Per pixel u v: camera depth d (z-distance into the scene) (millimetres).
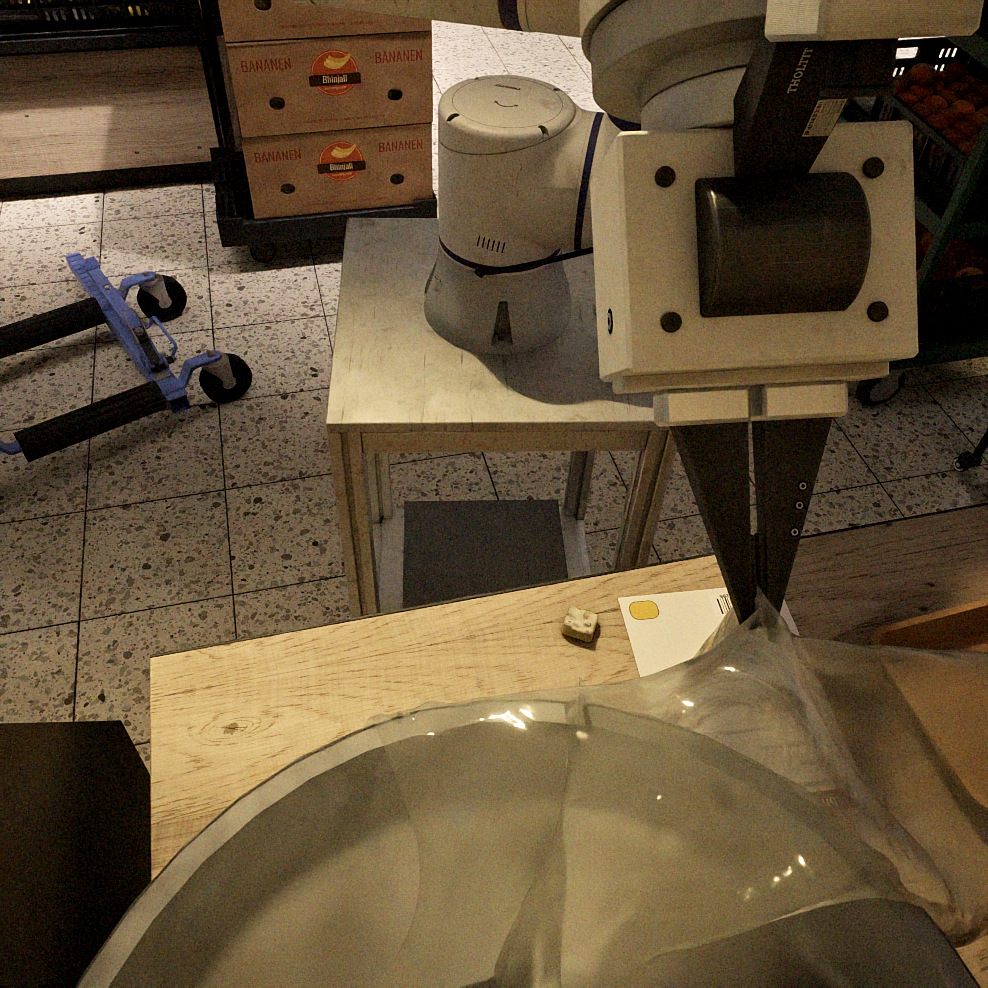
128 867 748
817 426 304
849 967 295
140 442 2176
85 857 639
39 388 2289
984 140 1780
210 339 2444
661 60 282
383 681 748
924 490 2172
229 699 731
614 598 813
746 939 318
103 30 2489
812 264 264
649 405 1132
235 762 696
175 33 2542
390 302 1252
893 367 2226
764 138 261
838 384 301
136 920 269
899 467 2220
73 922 593
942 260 2320
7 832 508
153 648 1799
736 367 285
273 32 2196
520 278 1130
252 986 302
